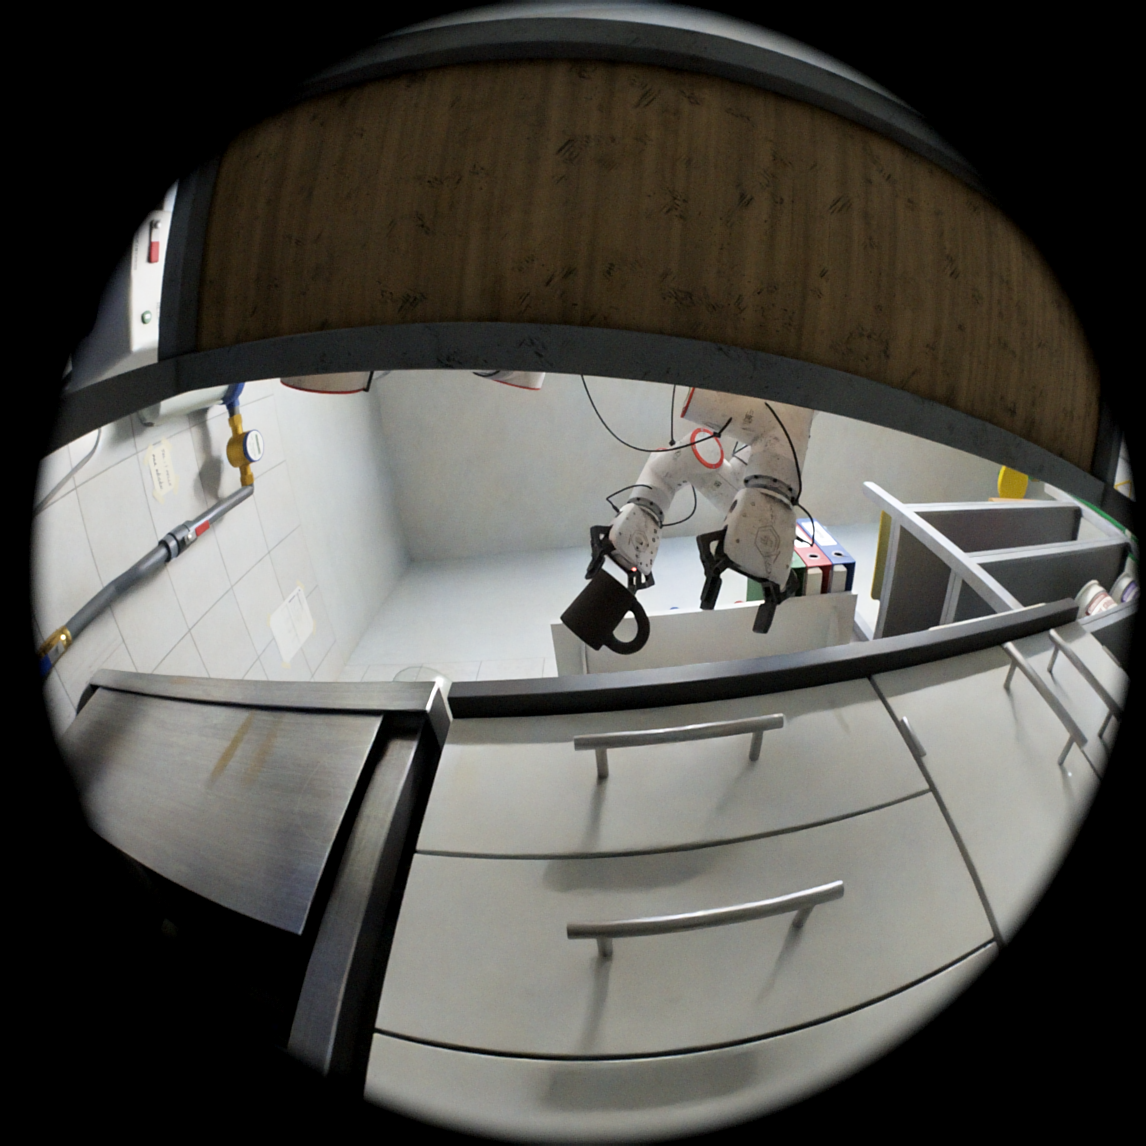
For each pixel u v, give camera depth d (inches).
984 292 12.82
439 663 62.96
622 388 78.89
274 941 20.36
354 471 70.51
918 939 8.30
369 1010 23.34
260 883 11.14
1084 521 59.88
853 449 81.67
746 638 53.64
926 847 10.88
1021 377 14.10
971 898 8.60
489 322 13.42
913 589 49.22
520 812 14.98
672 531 89.15
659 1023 8.30
